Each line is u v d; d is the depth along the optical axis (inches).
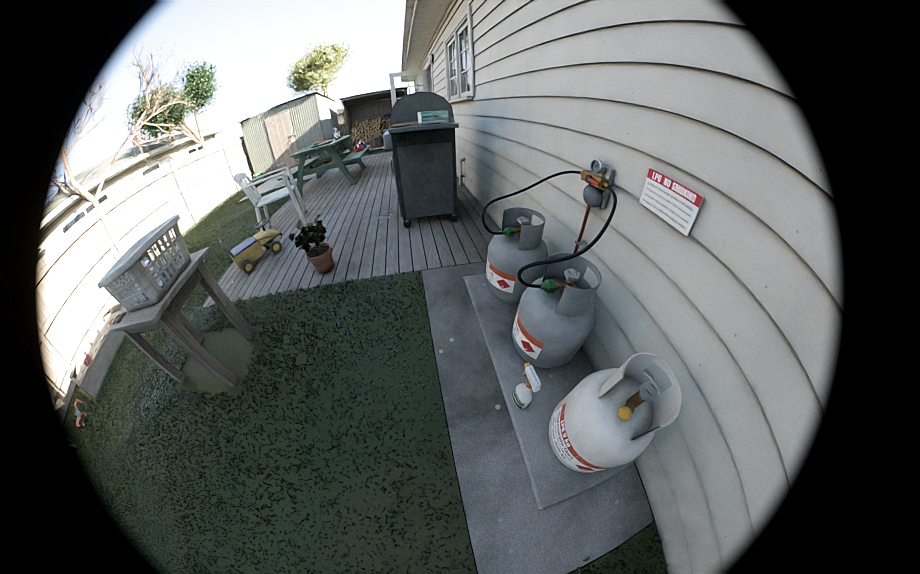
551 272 32.01
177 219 22.43
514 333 36.02
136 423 19.35
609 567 10.56
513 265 39.43
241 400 32.27
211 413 29.29
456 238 70.33
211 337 44.40
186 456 20.60
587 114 24.94
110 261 49.86
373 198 103.16
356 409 33.68
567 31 18.80
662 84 11.18
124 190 54.12
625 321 27.22
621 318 28.02
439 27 77.87
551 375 34.99
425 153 61.07
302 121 209.79
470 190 100.67
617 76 16.39
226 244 87.27
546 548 15.94
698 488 9.40
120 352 34.26
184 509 12.12
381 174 137.75
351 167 169.88
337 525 19.48
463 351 41.41
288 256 70.65
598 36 14.88
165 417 24.67
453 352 41.38
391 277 58.15
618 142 21.38
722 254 11.34
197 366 37.18
